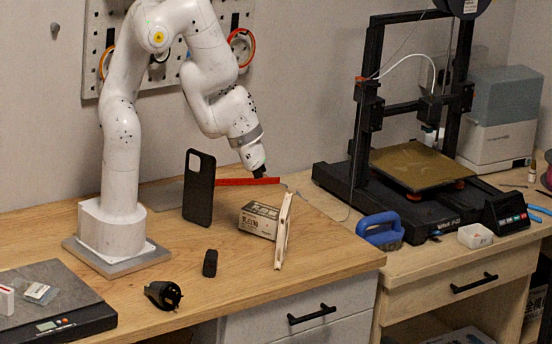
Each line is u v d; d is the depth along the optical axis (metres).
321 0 3.085
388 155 3.119
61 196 2.761
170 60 2.811
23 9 2.535
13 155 2.640
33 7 2.549
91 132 2.758
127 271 2.461
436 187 3.032
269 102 3.085
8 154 2.630
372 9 3.215
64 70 2.655
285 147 3.174
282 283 2.509
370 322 2.740
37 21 2.568
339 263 2.620
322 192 3.110
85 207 2.507
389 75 3.342
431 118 3.006
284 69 3.081
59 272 2.359
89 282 2.415
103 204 2.478
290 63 3.088
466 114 3.320
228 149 3.048
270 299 2.484
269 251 2.634
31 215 2.654
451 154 3.223
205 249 2.607
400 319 2.810
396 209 2.932
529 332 3.321
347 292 2.653
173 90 2.873
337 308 2.649
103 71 2.698
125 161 2.433
